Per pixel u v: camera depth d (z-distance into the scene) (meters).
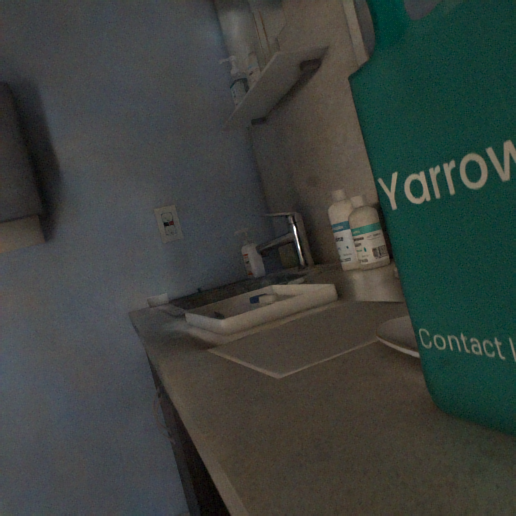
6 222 1.409
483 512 0.159
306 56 1.069
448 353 0.221
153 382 1.553
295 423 0.272
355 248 0.983
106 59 1.555
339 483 0.198
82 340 1.501
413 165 0.211
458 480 0.179
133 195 1.560
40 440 1.458
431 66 0.187
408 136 0.209
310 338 0.470
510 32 0.154
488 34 0.161
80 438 1.488
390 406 0.261
